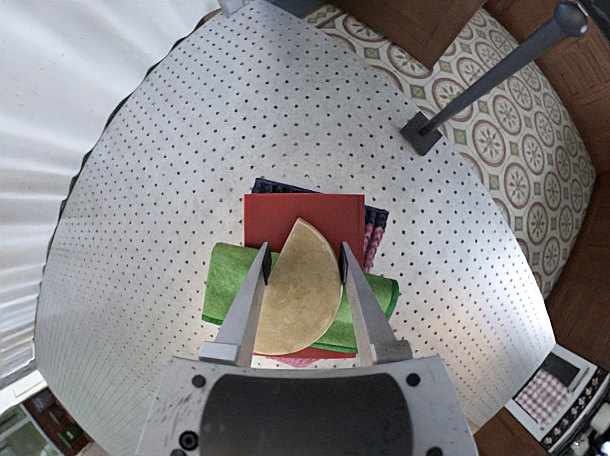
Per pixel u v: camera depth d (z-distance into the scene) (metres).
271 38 0.323
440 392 0.062
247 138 0.334
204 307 0.216
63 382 0.396
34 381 0.601
